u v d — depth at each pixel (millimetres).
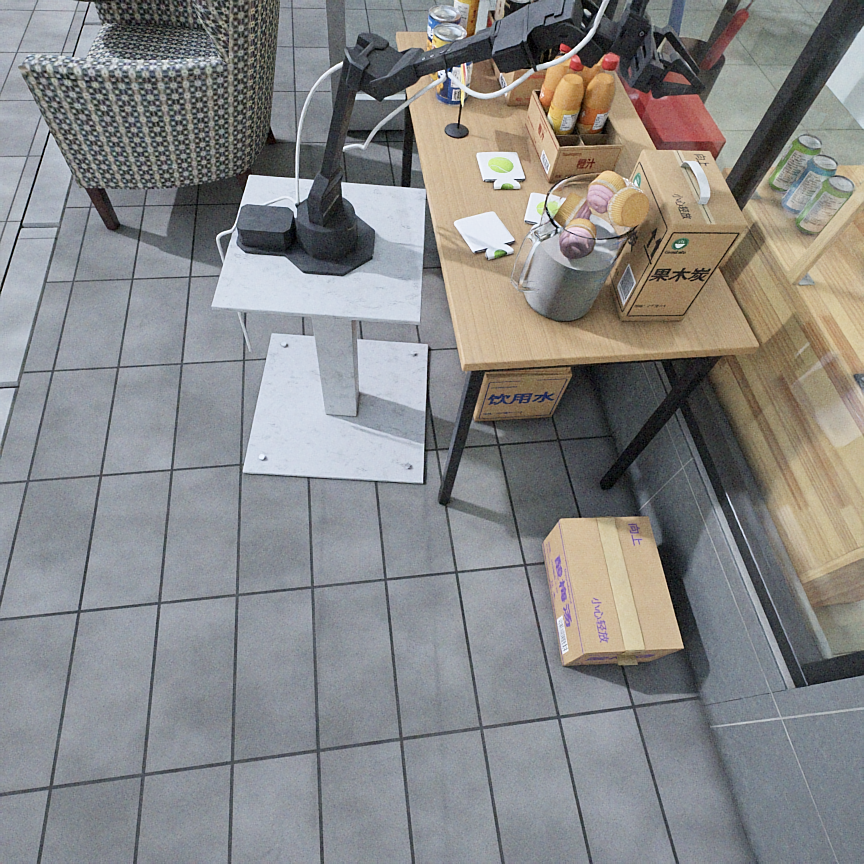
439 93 1477
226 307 1189
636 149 1451
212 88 1793
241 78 1810
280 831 1305
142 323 1994
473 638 1546
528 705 1473
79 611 1510
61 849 1262
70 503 1654
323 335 1509
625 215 943
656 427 1466
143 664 1457
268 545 1634
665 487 1601
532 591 1621
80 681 1428
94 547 1596
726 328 1166
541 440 1872
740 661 1337
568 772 1404
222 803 1324
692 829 1363
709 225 955
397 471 1765
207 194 2345
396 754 1398
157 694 1426
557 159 1306
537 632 1566
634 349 1121
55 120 1806
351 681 1472
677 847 1343
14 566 1555
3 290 2024
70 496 1665
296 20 3073
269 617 1536
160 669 1454
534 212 1289
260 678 1460
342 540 1656
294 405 1857
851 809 1055
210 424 1815
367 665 1494
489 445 1849
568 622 1471
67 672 1436
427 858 1299
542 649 1544
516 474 1803
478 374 1162
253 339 1994
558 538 1540
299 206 1236
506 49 794
